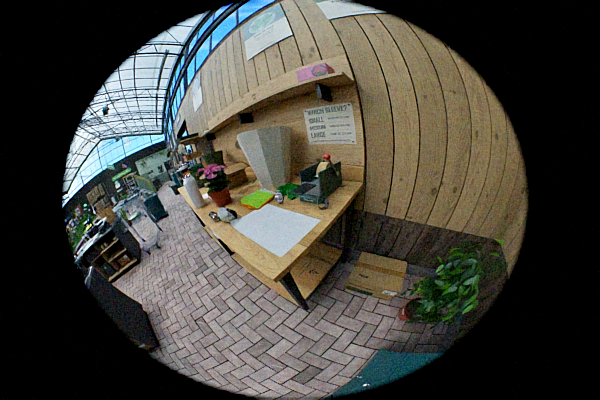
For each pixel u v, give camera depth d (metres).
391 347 0.278
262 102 0.718
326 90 0.526
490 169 0.199
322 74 0.418
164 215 2.615
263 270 0.324
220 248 1.563
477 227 0.335
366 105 0.519
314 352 0.412
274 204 0.655
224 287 1.027
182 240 1.753
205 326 0.574
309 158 0.906
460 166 0.349
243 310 0.800
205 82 1.088
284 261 0.347
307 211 0.560
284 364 0.314
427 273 0.702
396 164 0.600
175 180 4.665
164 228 2.146
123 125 3.238
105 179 3.991
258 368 0.256
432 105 0.303
